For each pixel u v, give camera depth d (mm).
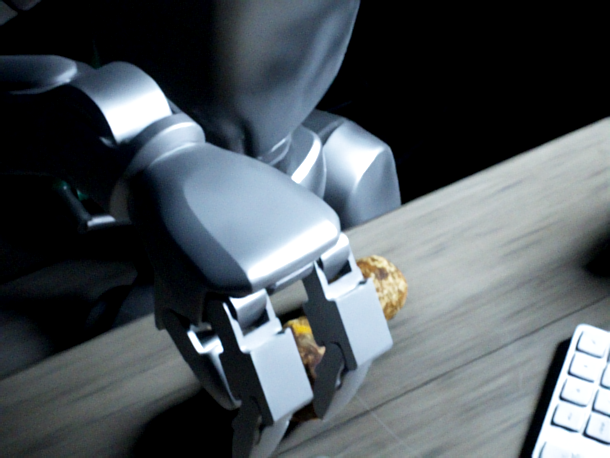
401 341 932
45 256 2084
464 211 1007
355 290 735
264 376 694
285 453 874
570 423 888
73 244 2102
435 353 928
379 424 891
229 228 706
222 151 745
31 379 895
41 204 2146
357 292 736
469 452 883
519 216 1007
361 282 744
